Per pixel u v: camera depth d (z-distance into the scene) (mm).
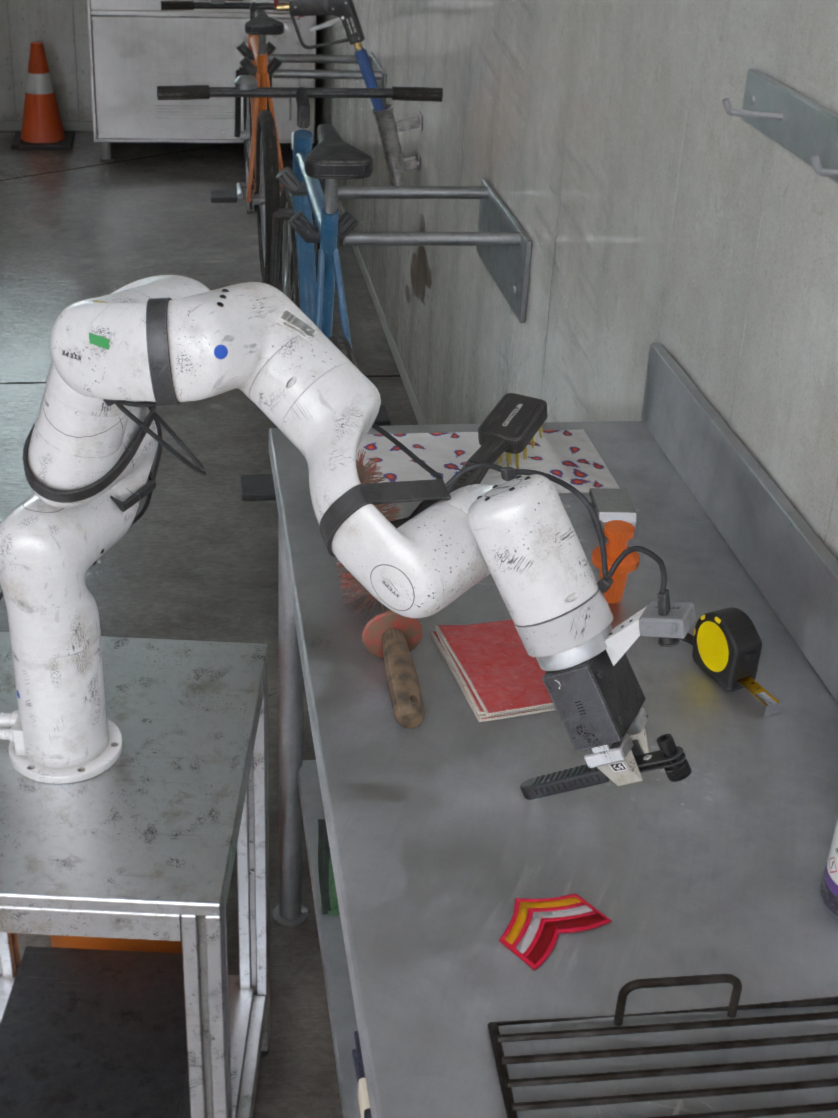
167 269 5307
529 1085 1036
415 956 1156
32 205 5945
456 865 1253
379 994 1119
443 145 3692
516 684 1490
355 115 5456
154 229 5728
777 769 1395
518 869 1253
